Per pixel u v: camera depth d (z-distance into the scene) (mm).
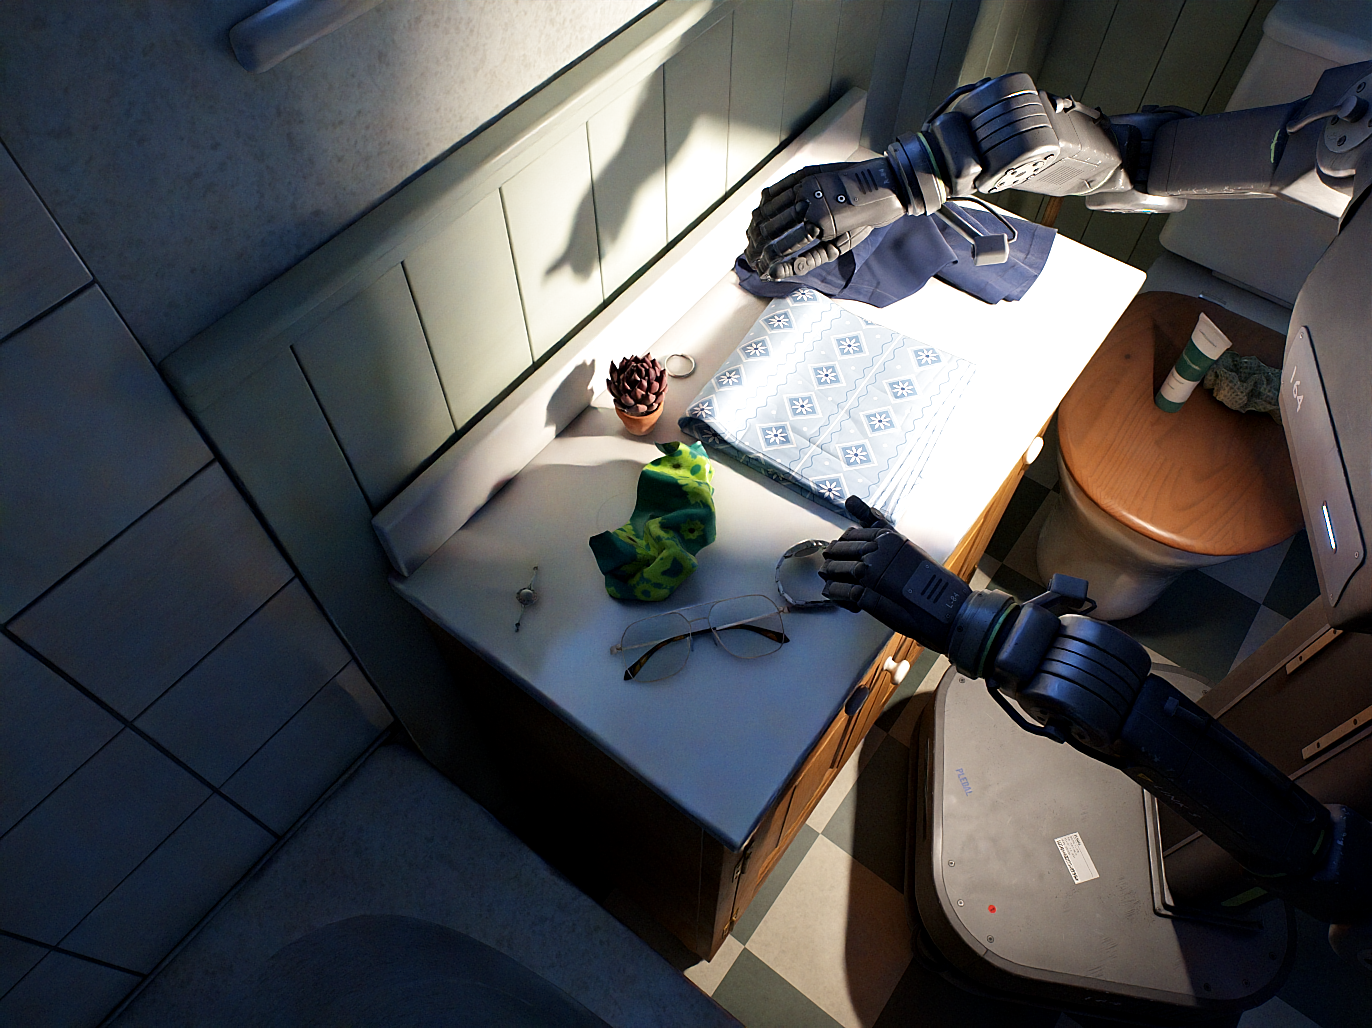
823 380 928
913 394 913
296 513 703
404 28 577
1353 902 653
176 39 471
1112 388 1381
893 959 1388
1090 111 828
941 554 831
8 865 656
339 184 597
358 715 933
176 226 523
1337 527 611
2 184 432
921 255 1005
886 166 765
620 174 814
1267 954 1163
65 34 431
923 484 871
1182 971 1153
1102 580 1576
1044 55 1662
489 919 895
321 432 680
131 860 763
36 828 659
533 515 853
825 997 1361
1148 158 922
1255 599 1705
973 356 955
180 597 656
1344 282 638
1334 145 678
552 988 889
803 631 791
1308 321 677
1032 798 1266
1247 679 1061
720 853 809
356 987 1026
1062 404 1374
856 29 1029
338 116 571
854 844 1476
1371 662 852
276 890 909
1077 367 947
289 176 565
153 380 550
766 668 773
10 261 452
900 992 1365
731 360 924
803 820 1340
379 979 1042
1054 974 1152
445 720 1090
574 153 748
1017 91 730
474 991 1116
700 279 972
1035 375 941
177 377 549
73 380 510
